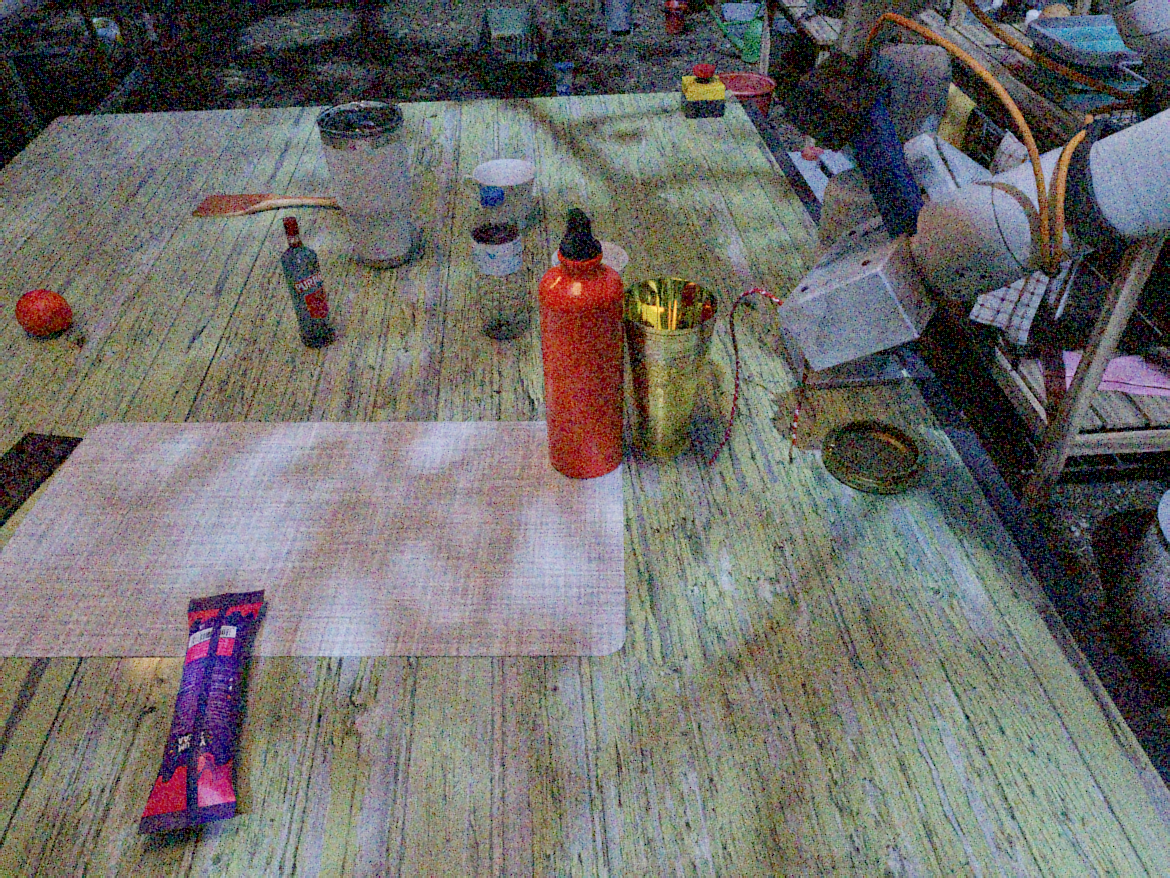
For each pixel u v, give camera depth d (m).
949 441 0.884
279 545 0.780
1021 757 0.619
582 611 0.720
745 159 1.440
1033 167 0.513
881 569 0.754
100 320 1.073
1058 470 1.820
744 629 0.706
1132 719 0.645
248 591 0.739
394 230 1.134
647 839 0.576
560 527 0.794
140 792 0.604
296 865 0.565
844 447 0.868
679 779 0.608
